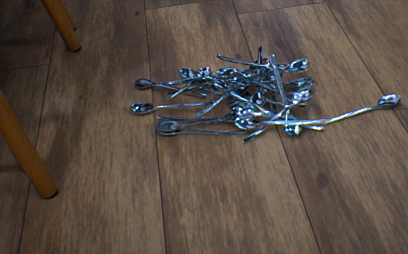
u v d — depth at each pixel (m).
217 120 1.056
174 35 1.400
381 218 0.908
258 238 0.895
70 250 0.903
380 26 1.364
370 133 1.068
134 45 1.377
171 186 0.997
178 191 0.987
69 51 1.377
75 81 1.274
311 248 0.873
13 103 1.225
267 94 1.186
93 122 1.154
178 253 0.883
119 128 1.133
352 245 0.872
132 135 1.113
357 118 1.105
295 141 1.066
